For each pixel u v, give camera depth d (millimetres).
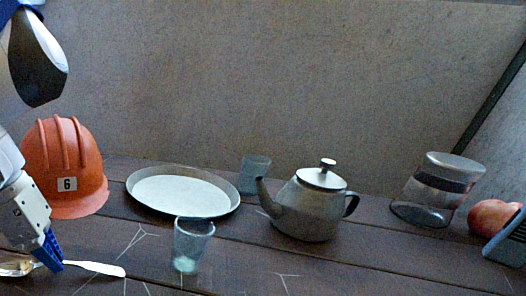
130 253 583
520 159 666
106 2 985
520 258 513
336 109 931
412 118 867
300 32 855
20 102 425
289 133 1021
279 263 553
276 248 591
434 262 546
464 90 785
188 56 998
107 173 845
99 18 1020
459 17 710
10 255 585
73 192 702
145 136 1209
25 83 396
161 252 584
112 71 1109
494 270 524
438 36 746
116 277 536
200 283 520
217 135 1112
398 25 765
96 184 734
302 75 914
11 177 432
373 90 867
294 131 1012
